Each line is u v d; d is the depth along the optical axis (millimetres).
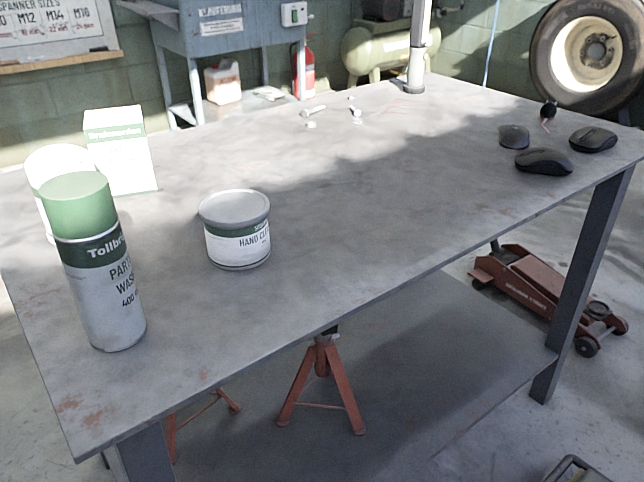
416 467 1143
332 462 1155
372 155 1046
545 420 1497
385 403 1289
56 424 1501
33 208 872
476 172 975
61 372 564
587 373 1645
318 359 1162
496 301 1944
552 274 1862
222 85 3303
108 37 3001
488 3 3925
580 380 1621
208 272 715
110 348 584
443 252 752
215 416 1261
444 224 818
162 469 619
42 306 658
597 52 3118
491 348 1446
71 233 500
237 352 586
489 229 804
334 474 1130
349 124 1196
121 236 541
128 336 586
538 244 2268
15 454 1422
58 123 3060
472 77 4259
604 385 1605
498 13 3886
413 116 1237
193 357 580
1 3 2636
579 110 3183
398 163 1013
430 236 788
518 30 3805
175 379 554
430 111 1266
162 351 589
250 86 3734
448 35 4311
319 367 1175
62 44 2876
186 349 591
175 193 914
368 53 3611
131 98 3256
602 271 2098
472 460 1391
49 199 481
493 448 1421
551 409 1529
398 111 1268
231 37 2890
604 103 3048
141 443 578
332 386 1336
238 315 639
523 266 1886
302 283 693
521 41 3814
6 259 746
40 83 2913
